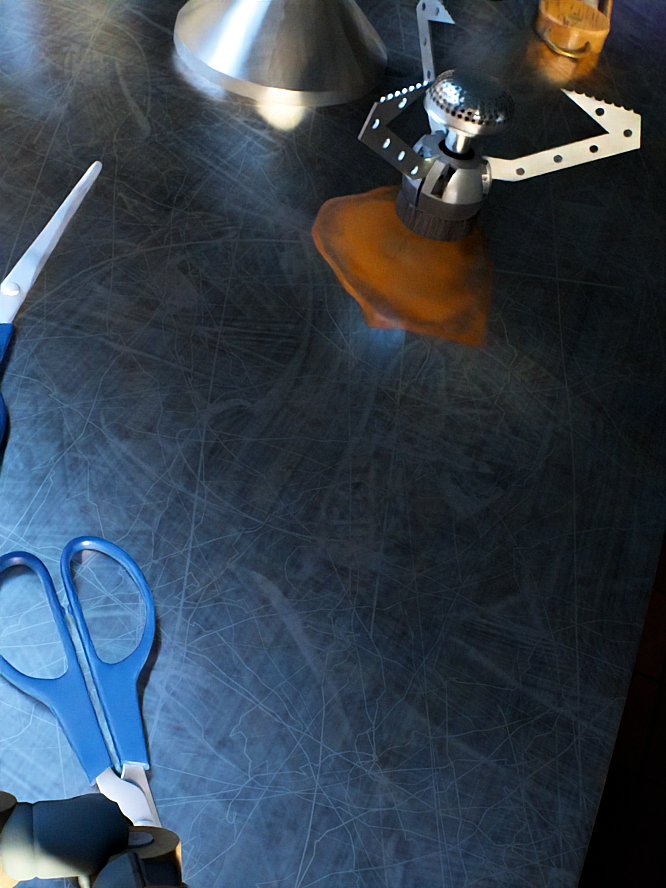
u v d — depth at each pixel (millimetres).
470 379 384
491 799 277
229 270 398
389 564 322
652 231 477
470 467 356
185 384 355
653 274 454
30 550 300
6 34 482
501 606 320
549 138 514
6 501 309
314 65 480
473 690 299
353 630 304
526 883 263
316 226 427
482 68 549
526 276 433
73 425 334
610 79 574
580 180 493
